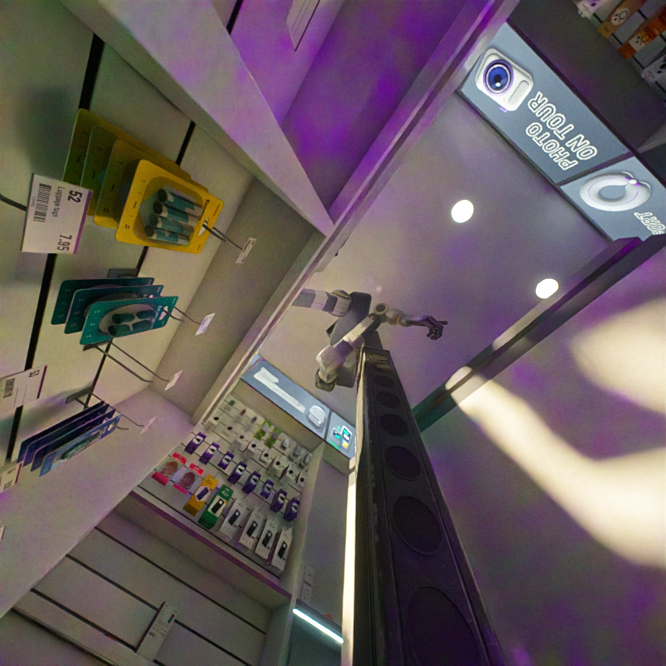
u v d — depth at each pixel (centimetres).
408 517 26.6
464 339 240.3
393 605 19.4
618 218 173.4
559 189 186.8
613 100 126.7
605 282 47.6
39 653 74.2
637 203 155.5
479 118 182.2
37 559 37.4
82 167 21.5
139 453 56.9
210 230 30.5
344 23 37.9
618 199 161.9
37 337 31.8
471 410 54.5
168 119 27.2
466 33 34.8
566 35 121.6
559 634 25.0
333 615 146.5
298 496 177.5
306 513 169.4
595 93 126.9
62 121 20.4
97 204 21.2
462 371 66.3
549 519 31.5
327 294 87.9
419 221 211.6
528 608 27.9
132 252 35.1
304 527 159.2
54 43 17.4
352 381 113.6
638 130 129.0
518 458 39.5
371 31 37.7
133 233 23.2
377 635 18.6
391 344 254.2
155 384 70.4
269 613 128.4
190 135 30.9
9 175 19.9
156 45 7.2
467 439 50.3
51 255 27.4
